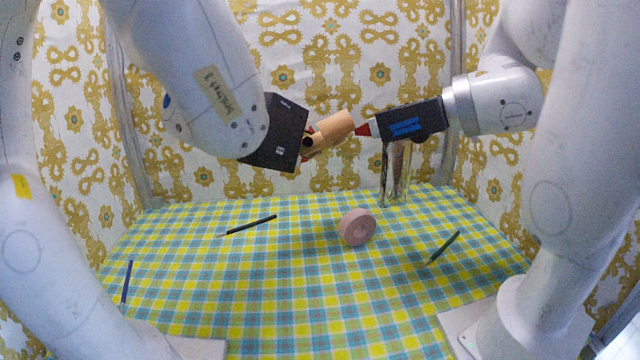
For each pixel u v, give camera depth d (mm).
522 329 177
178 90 160
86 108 397
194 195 646
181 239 506
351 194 654
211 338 297
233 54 171
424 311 319
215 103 177
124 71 490
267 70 531
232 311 343
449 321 282
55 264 103
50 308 95
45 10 228
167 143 580
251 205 629
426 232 487
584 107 68
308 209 600
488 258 392
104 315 140
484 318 240
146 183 608
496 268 365
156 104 536
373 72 548
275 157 341
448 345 256
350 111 585
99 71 426
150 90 520
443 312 298
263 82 542
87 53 375
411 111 271
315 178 651
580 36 60
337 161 636
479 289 334
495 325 205
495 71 215
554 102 88
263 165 326
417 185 676
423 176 674
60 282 105
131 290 364
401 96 576
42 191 112
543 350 146
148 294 361
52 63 281
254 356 275
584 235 78
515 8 157
